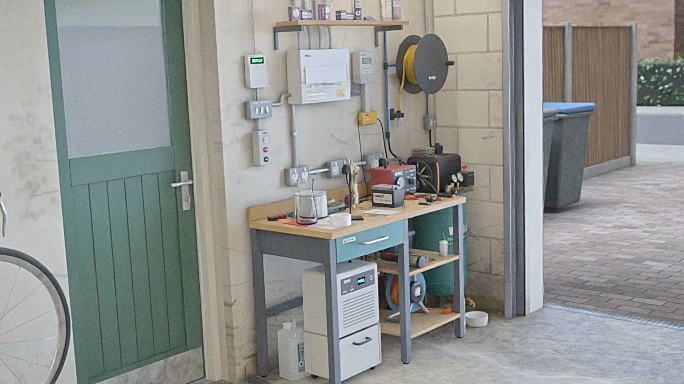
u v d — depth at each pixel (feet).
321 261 13.289
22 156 11.092
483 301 17.817
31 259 10.349
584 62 33.722
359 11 15.121
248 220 14.167
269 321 14.701
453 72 17.551
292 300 14.913
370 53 15.933
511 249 17.027
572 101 33.172
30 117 11.137
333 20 14.360
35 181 11.253
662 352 14.892
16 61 10.940
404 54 16.676
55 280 10.615
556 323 16.676
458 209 15.627
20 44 10.965
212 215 14.031
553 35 31.649
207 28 13.484
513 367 14.466
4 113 10.868
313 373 14.173
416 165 16.659
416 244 16.933
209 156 13.876
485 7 16.866
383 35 16.491
